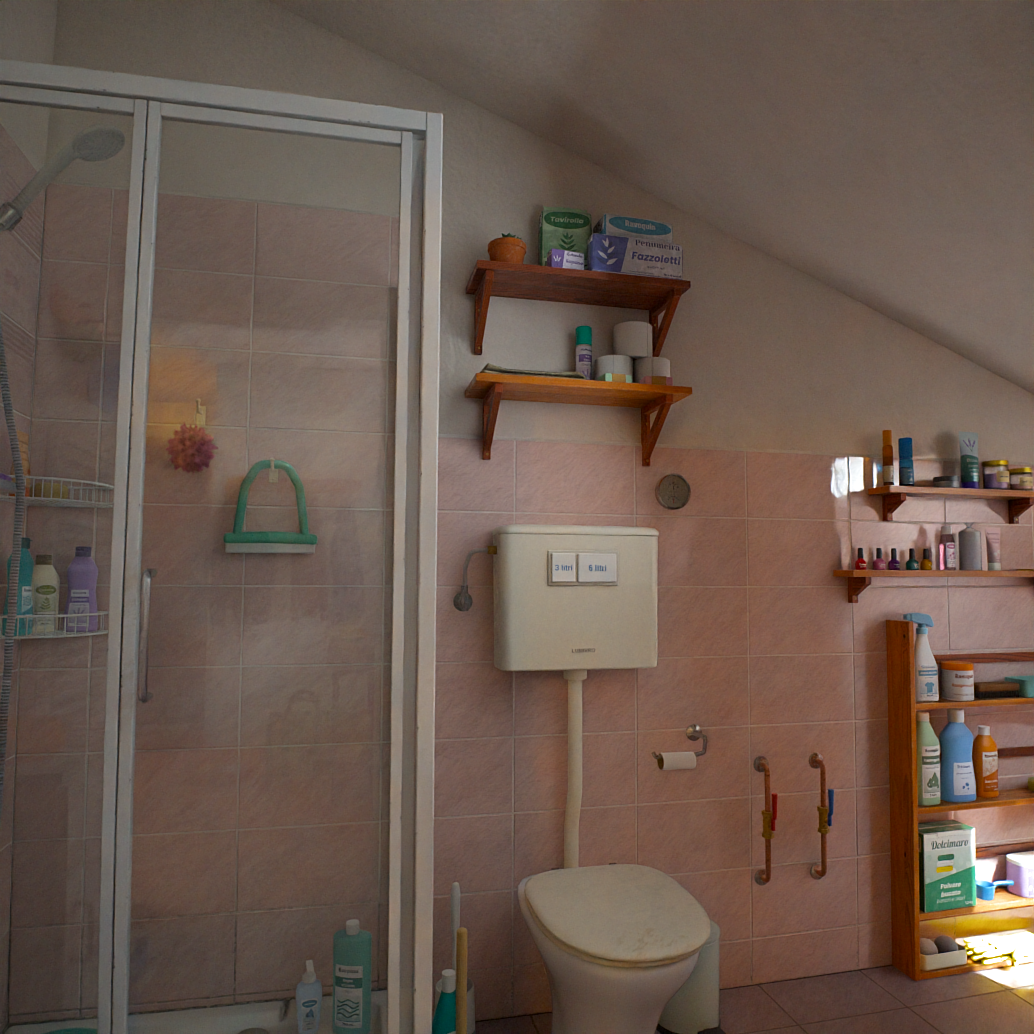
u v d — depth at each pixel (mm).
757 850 2128
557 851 2001
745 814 2128
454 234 2062
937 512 2340
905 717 2177
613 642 1932
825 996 2035
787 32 1527
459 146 2083
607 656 1926
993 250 1904
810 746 2187
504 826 1974
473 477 2020
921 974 2110
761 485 2209
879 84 1564
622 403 2092
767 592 2190
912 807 2138
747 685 2156
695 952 1470
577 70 1841
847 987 2080
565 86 1909
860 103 1628
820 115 1701
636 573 1956
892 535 2298
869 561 2273
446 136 2076
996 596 2369
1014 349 2271
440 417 2019
